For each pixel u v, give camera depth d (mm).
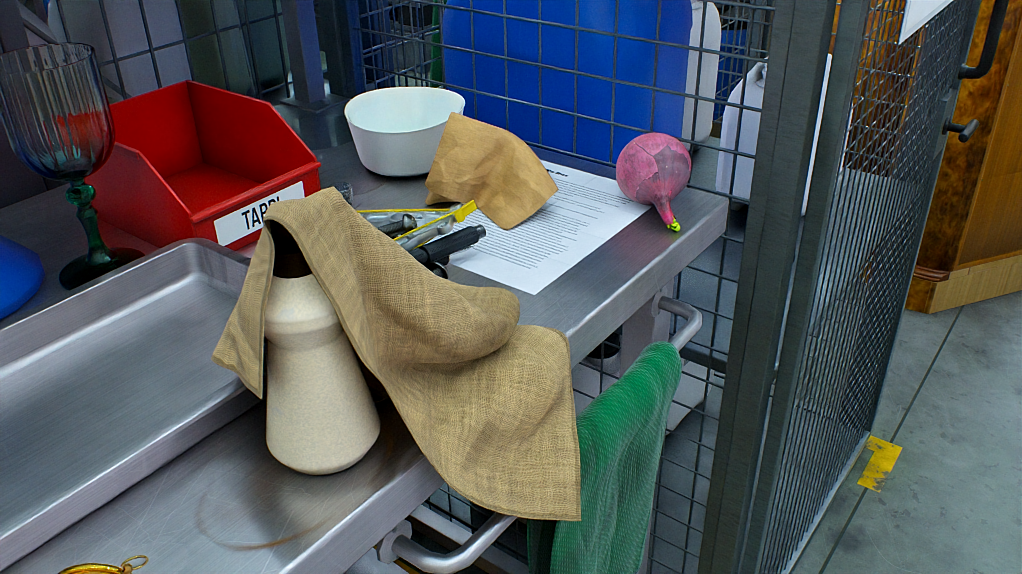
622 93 1040
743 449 1041
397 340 579
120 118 878
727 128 1306
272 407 528
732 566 1142
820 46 779
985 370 2015
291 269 482
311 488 537
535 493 620
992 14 1237
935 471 1734
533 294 727
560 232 821
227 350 519
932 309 2219
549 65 1054
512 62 1081
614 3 1003
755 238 911
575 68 969
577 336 689
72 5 1251
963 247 2141
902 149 1155
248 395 591
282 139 866
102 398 613
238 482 542
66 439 575
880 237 1313
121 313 706
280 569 483
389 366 593
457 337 589
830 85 821
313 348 503
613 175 931
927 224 2142
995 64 1900
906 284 1524
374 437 552
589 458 665
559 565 687
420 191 906
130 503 528
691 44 1404
